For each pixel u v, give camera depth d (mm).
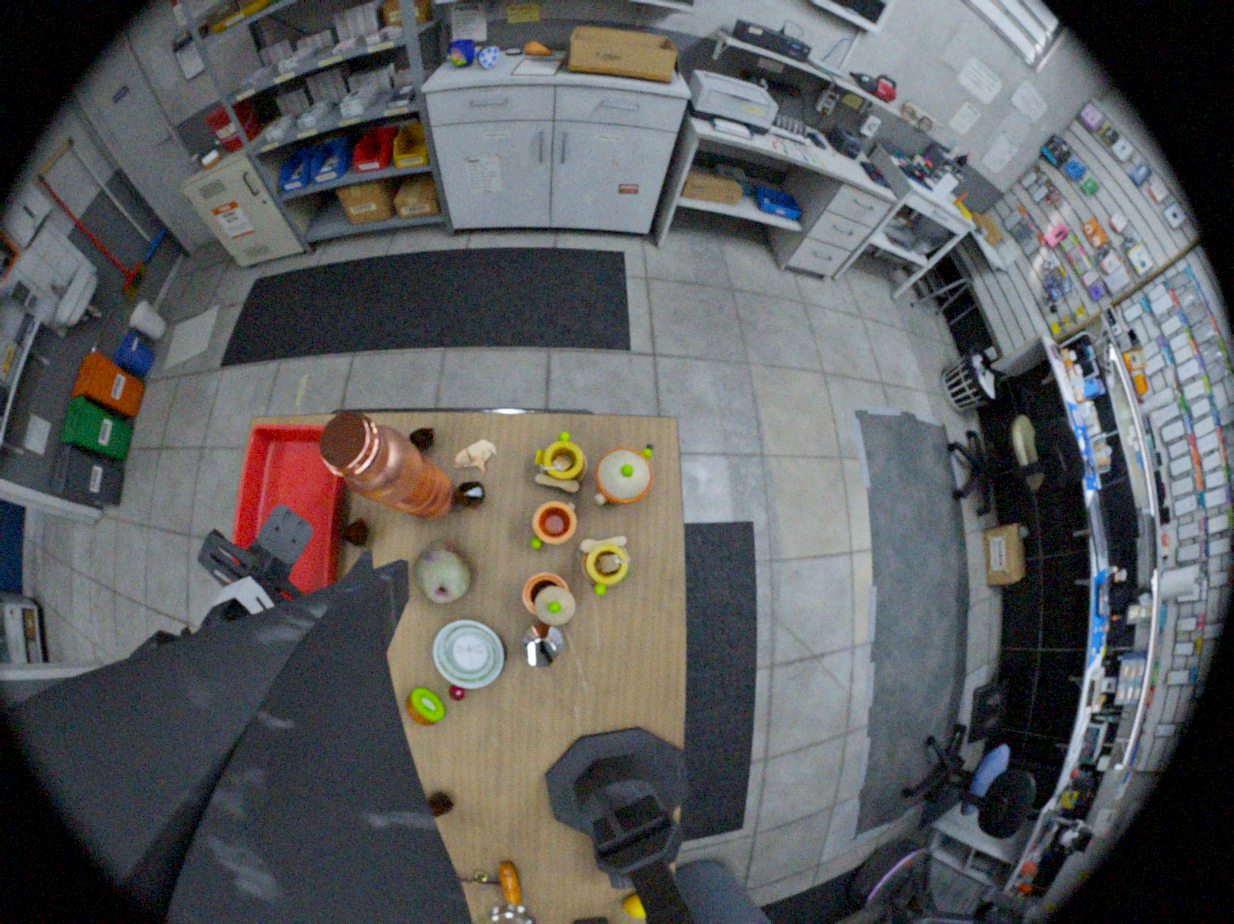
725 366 1685
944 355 1967
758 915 655
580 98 1022
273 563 286
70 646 731
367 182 1359
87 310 804
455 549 484
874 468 1644
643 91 987
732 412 1627
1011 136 753
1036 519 1362
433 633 484
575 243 1796
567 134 1189
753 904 736
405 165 1274
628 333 1673
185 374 1395
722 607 1405
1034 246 1077
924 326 2007
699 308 1758
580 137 1206
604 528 548
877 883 827
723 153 1569
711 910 730
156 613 1052
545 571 525
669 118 1102
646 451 518
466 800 416
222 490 1288
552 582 490
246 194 1093
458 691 448
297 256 1650
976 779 832
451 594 452
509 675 481
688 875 984
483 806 416
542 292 1688
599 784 387
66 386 748
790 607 1431
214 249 1635
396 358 1539
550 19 874
